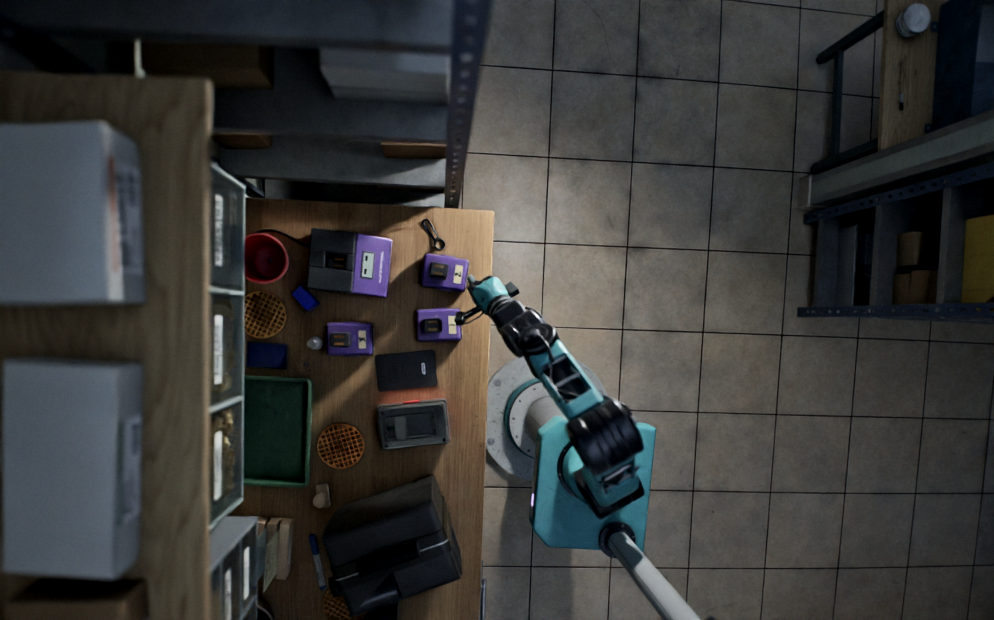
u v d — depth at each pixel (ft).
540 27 8.037
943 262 6.044
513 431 7.954
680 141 8.284
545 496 5.473
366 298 5.306
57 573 2.322
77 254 2.161
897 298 6.972
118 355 2.483
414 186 5.091
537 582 8.613
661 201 8.327
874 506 8.896
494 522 8.503
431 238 5.307
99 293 2.178
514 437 7.961
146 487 2.531
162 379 2.503
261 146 4.843
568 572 8.635
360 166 4.997
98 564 2.331
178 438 2.525
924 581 9.055
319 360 5.318
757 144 8.363
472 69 2.641
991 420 8.936
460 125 3.408
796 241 8.507
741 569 8.820
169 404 2.512
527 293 8.291
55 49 2.750
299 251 5.236
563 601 8.662
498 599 8.591
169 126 2.429
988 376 8.878
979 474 8.988
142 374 2.484
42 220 2.143
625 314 8.411
